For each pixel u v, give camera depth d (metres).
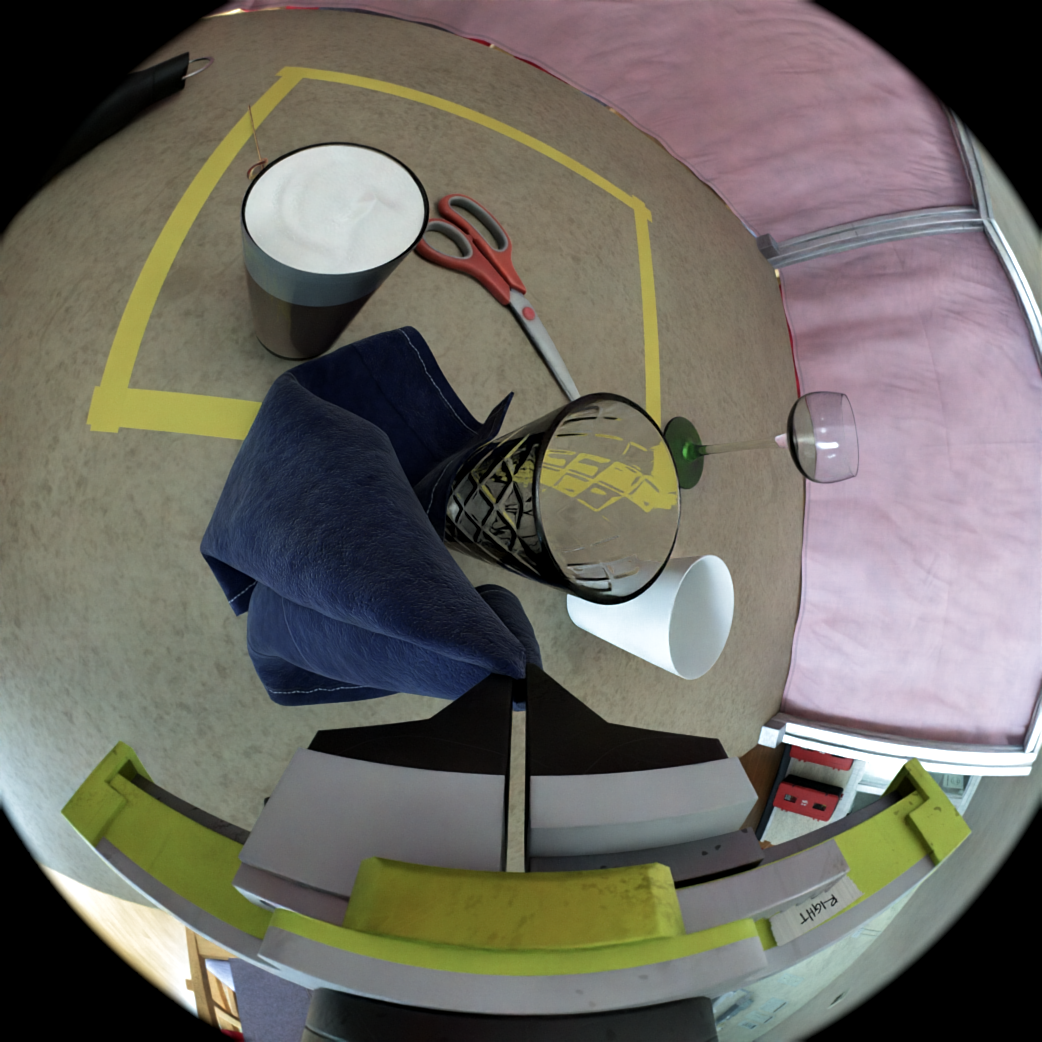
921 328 0.409
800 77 0.194
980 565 0.332
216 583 0.185
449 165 0.257
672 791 0.054
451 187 0.260
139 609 0.156
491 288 0.275
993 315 0.256
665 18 0.177
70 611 0.124
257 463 0.165
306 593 0.131
